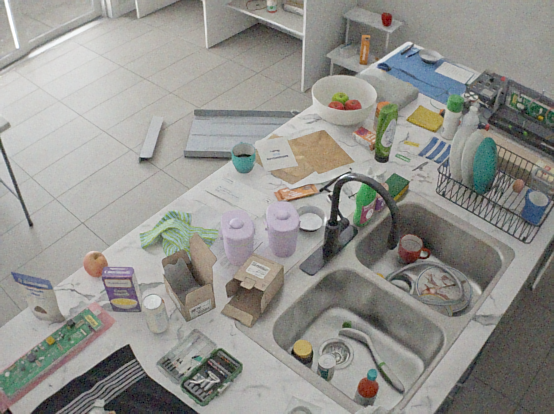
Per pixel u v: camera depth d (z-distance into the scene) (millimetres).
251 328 1672
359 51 4099
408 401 1496
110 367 1571
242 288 1772
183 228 1921
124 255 1869
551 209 1918
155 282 1792
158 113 3989
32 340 1630
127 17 5084
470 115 2181
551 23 3158
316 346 1860
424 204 2026
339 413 1480
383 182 1925
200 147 3699
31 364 1547
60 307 1718
